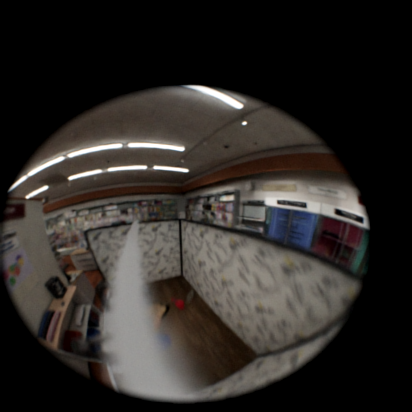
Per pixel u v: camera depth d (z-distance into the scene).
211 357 0.323
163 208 5.246
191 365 0.266
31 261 0.298
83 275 1.431
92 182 2.594
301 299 0.182
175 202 5.571
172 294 1.023
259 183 1.904
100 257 0.863
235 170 2.059
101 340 0.189
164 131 0.883
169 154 1.856
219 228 0.559
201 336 0.525
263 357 0.177
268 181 1.657
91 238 0.763
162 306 0.776
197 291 1.037
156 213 5.249
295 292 0.214
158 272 1.223
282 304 0.254
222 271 0.626
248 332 0.395
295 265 0.229
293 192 1.226
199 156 1.984
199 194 4.456
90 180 2.341
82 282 1.311
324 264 0.125
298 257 0.218
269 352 0.182
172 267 1.280
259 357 0.206
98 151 0.973
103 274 0.929
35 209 0.330
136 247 0.193
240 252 0.475
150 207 4.990
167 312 0.767
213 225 0.601
